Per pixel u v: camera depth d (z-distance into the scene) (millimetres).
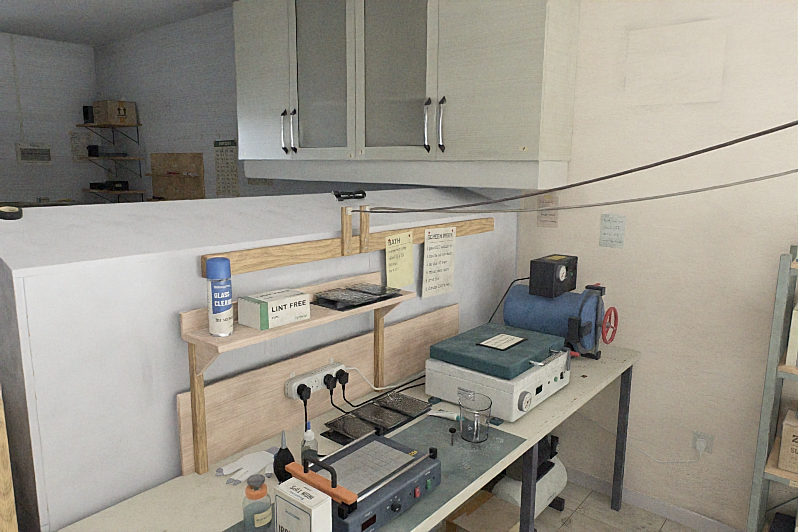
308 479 1242
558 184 2545
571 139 2568
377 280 1942
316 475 1253
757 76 2098
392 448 1435
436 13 2572
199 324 1432
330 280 1849
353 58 2930
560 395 1979
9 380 1262
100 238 1384
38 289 1193
